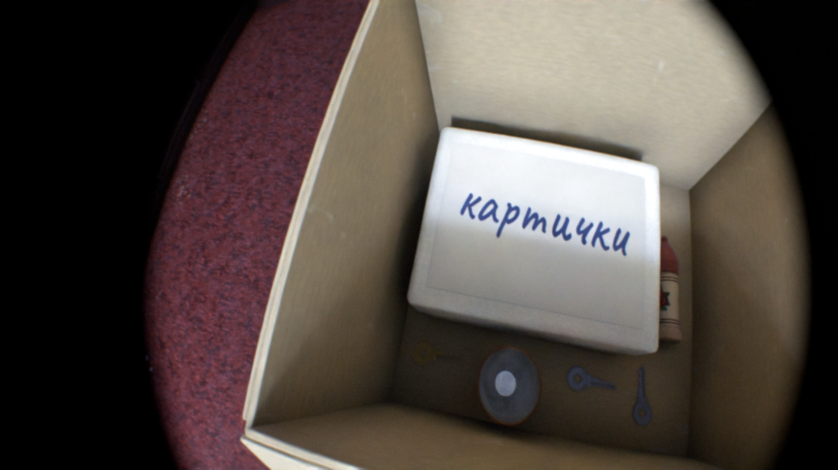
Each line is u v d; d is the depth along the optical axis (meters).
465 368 0.340
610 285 0.272
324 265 0.173
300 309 0.155
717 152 0.308
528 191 0.295
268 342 0.134
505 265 0.280
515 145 0.306
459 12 0.240
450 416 0.308
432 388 0.336
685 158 0.331
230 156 0.982
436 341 0.347
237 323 0.847
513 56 0.270
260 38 1.117
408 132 0.277
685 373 0.330
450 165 0.304
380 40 0.193
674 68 0.239
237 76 1.073
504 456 0.190
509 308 0.271
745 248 0.265
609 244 0.281
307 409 0.172
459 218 0.291
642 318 0.265
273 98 1.029
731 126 0.271
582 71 0.268
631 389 0.329
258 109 1.022
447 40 0.267
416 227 0.346
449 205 0.294
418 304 0.274
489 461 0.171
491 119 0.349
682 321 0.343
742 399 0.244
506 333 0.347
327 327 0.185
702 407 0.300
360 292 0.226
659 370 0.332
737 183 0.283
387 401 0.313
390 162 0.247
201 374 0.816
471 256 0.282
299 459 0.118
